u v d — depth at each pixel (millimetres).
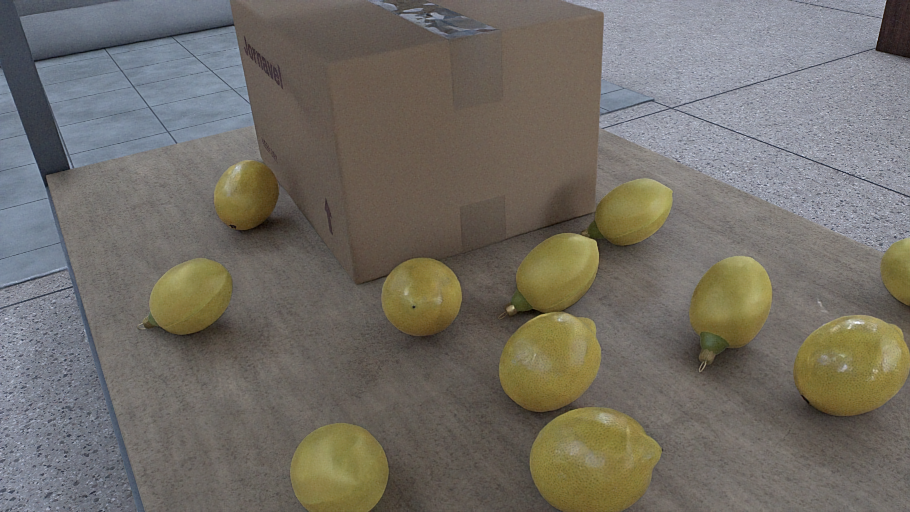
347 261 663
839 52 1852
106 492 730
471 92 628
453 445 489
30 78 864
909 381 519
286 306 638
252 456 489
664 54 1903
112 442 790
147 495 464
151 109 1718
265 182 741
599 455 397
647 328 587
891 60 1779
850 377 459
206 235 756
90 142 1554
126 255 729
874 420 488
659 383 531
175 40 2271
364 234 641
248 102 1724
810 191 1210
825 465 458
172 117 1662
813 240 689
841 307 598
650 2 2407
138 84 1894
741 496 441
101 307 651
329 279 672
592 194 743
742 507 434
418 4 714
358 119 591
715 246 689
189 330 592
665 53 1910
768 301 537
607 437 401
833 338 472
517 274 599
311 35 635
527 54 636
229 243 740
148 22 2264
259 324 617
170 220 789
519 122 663
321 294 652
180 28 2320
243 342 597
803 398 495
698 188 793
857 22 2089
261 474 475
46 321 994
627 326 590
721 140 1407
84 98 1818
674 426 493
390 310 556
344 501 397
